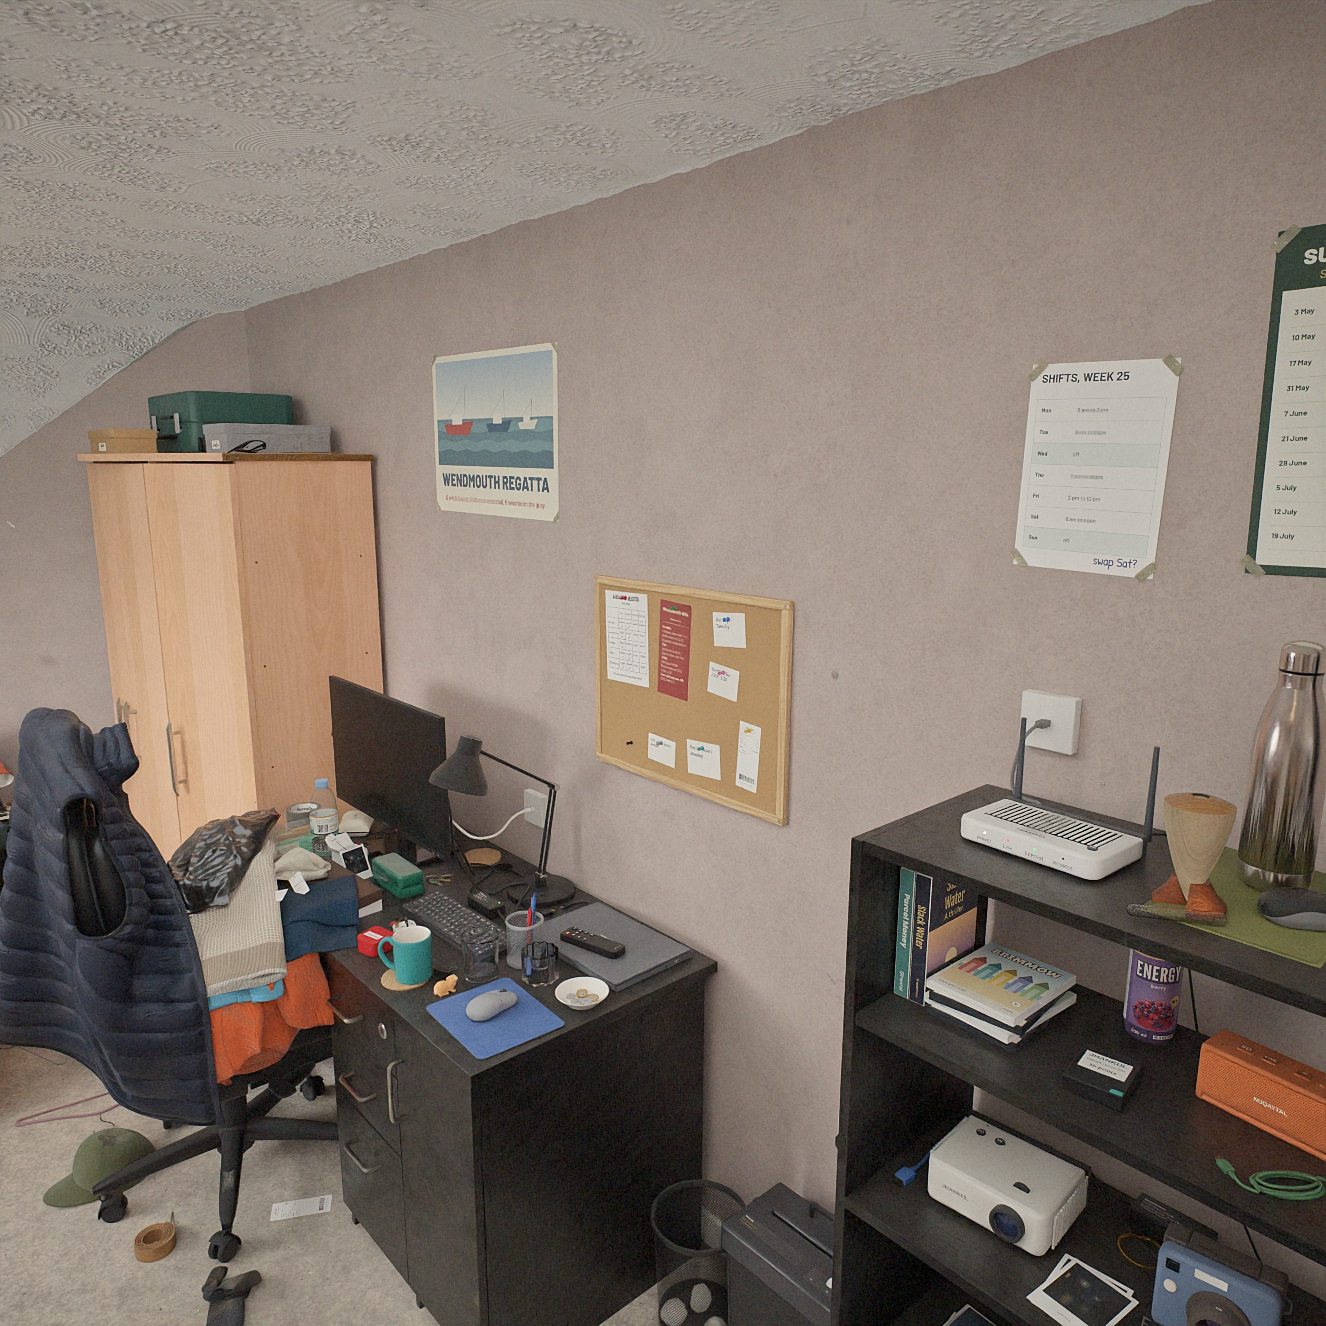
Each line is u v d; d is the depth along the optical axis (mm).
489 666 2732
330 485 2985
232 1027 2081
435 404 2758
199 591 2924
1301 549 1231
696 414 1998
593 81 1495
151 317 3647
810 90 1533
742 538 1948
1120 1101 1180
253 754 2954
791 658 1888
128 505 3068
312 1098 2813
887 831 1378
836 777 1848
